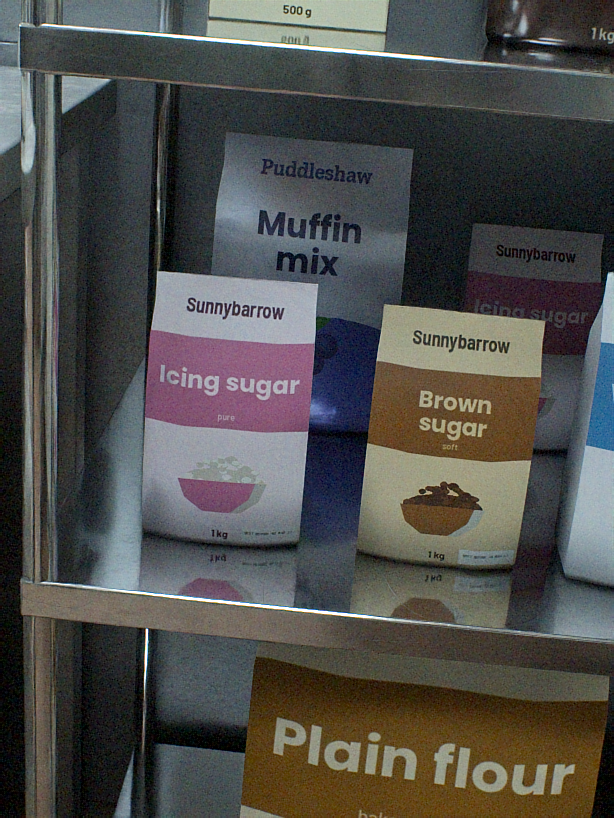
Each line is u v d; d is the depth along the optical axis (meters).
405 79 0.772
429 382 0.933
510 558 0.982
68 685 1.467
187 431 0.952
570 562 0.973
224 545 0.988
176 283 0.946
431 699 1.079
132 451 1.134
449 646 0.912
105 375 1.422
